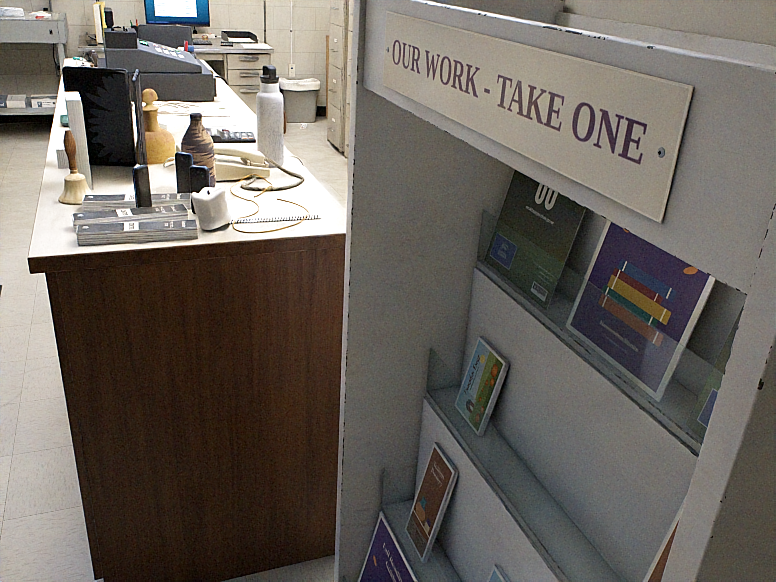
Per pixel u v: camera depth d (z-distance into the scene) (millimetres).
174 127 2135
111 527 1675
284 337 1623
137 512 1683
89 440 1560
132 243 1433
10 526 1999
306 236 1527
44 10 5745
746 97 454
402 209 1244
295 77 6940
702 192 497
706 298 883
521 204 1254
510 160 731
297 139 6257
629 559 997
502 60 721
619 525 1011
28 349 2854
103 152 1894
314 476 1826
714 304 909
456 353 1423
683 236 518
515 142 714
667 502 912
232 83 5996
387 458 1476
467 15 785
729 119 469
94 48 5499
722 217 482
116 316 1463
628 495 985
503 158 744
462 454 1293
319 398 1729
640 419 945
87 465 1584
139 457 1622
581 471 1085
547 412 1158
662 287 946
